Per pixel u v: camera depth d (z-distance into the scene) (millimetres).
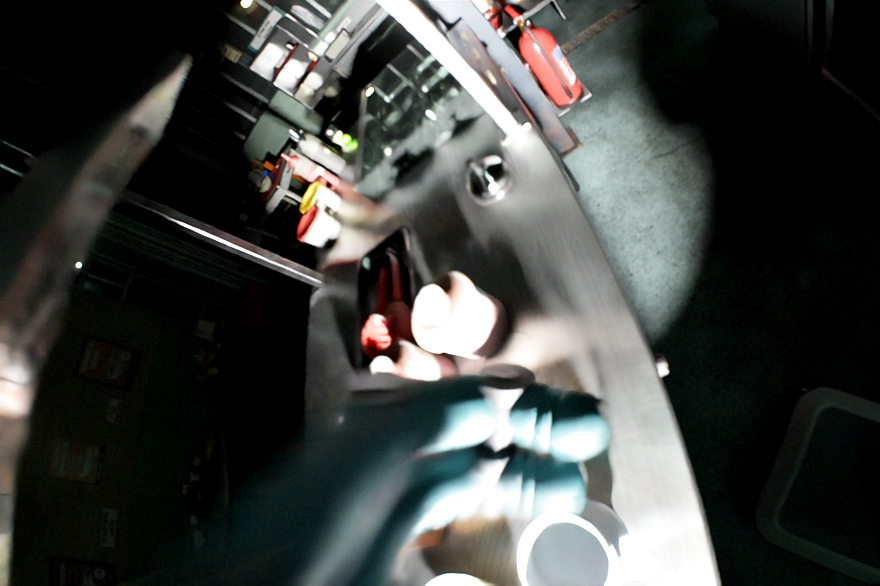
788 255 830
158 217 597
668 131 1264
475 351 443
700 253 1055
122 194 527
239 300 2216
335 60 2600
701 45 1226
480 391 58
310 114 3484
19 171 190
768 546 611
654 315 1114
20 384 172
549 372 399
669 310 1081
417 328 450
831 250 725
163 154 5504
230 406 2615
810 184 806
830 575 442
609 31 1676
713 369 919
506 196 546
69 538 1231
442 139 744
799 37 687
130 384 2114
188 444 2312
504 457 60
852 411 464
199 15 3637
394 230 744
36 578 888
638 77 1447
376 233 795
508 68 1222
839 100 734
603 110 1544
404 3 377
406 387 57
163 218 603
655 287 1141
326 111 3244
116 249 2241
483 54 771
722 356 911
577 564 282
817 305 730
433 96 914
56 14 1171
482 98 525
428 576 399
